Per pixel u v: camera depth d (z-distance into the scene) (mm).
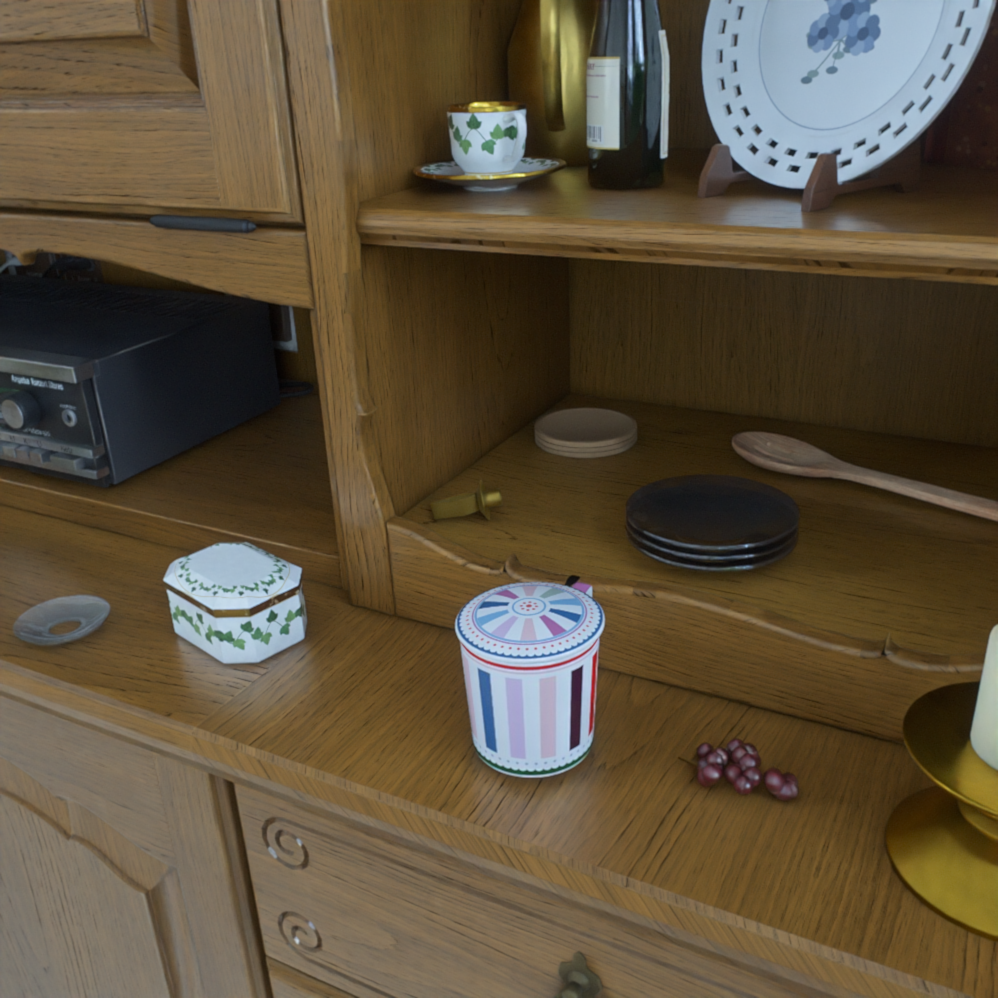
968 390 913
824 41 661
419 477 857
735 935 527
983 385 905
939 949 505
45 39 750
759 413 1013
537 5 821
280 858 730
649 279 1013
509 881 599
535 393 1028
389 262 769
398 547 781
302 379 1276
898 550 753
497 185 739
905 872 543
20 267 1448
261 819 719
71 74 760
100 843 854
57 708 754
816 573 727
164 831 787
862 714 649
